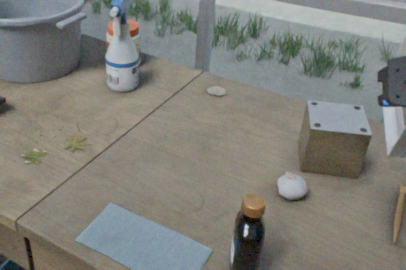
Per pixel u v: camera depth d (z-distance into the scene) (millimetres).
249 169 917
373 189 876
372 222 809
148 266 720
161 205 832
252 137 1005
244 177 897
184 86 1188
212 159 941
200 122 1051
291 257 743
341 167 891
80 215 810
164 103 1116
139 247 750
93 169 911
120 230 778
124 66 1113
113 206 823
